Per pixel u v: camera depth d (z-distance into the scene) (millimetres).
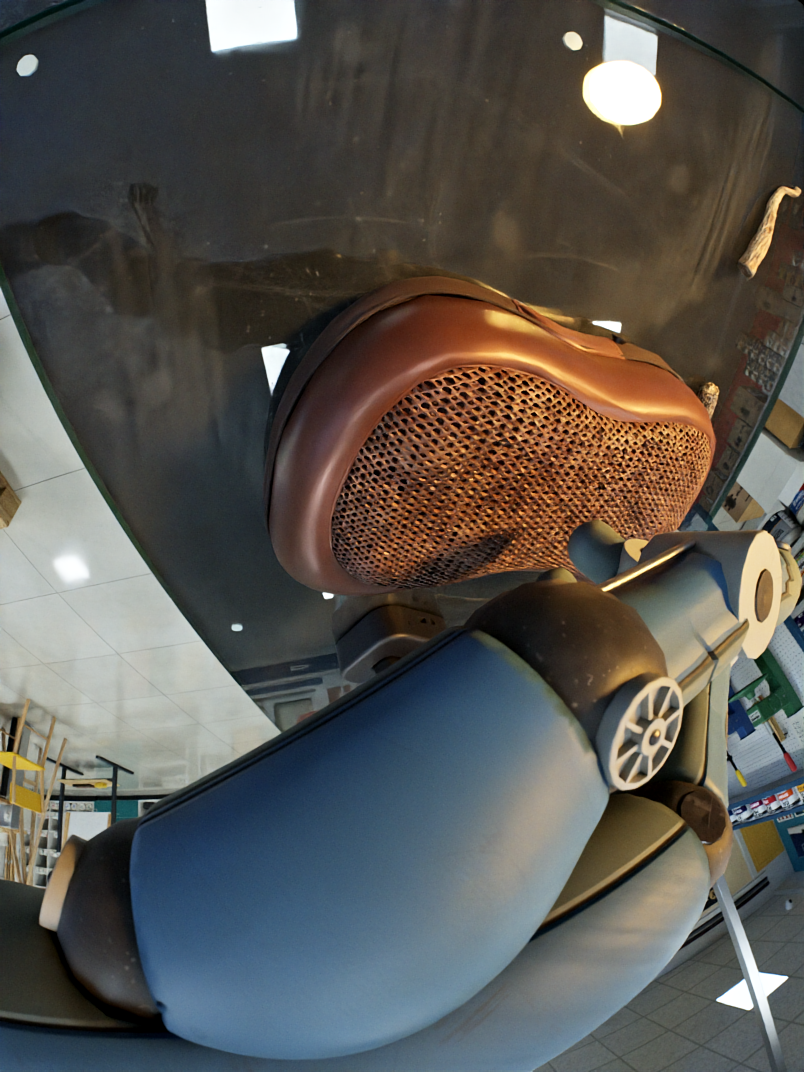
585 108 126
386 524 180
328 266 179
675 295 217
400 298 159
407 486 167
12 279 130
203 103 105
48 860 3608
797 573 82
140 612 1830
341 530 189
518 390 149
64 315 155
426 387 146
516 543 208
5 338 823
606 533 154
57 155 98
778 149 126
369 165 144
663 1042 1530
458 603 429
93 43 64
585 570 160
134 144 109
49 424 1068
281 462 190
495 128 136
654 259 196
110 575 1610
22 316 145
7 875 3463
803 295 218
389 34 95
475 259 189
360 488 171
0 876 3345
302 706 542
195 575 314
